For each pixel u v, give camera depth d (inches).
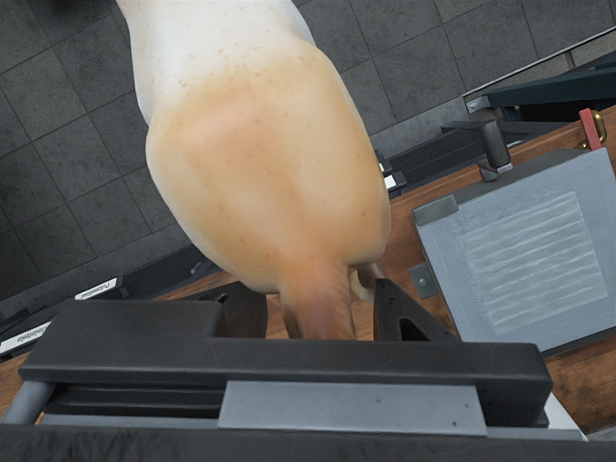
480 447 2.45
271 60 3.77
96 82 51.18
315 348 3.03
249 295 4.46
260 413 2.77
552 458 2.39
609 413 21.29
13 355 30.84
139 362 2.99
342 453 2.45
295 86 3.72
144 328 3.22
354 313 20.88
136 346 3.10
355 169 3.91
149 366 2.96
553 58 48.04
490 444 2.46
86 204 54.74
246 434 2.56
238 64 3.76
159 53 4.17
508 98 42.02
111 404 3.20
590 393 21.11
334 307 3.98
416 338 4.57
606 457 2.38
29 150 53.57
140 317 3.31
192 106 3.73
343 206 3.86
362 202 3.96
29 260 56.97
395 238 19.91
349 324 4.16
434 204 16.41
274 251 3.87
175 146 3.75
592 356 20.66
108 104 51.69
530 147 18.65
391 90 49.42
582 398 21.19
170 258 44.00
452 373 2.83
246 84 3.68
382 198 4.15
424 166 31.37
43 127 52.79
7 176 54.51
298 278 3.89
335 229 3.88
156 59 4.19
